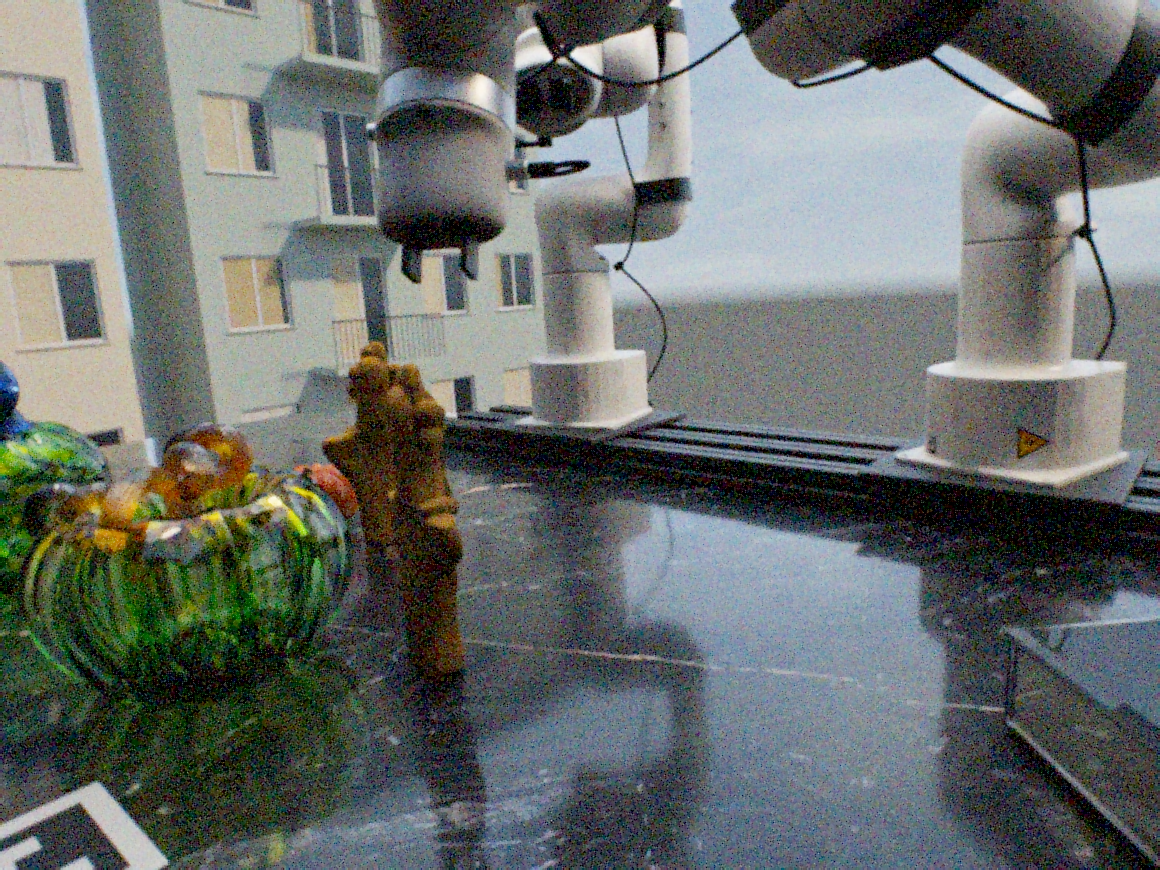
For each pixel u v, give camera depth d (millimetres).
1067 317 547
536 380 866
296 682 385
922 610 426
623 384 861
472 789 294
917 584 462
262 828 277
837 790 281
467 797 289
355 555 576
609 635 419
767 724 326
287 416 1326
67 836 276
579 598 472
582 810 278
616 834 265
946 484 553
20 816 288
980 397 552
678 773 297
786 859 248
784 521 599
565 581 501
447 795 291
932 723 319
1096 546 505
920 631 402
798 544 545
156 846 269
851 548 531
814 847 253
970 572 476
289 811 286
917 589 455
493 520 646
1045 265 534
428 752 320
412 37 374
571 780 296
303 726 344
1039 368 547
